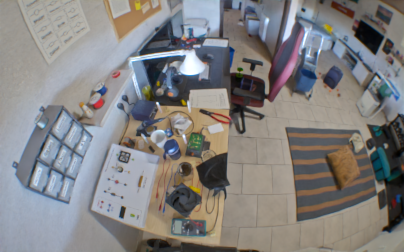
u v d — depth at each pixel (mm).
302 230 1049
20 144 241
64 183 370
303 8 4246
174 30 1274
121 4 660
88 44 531
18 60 194
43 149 293
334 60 2972
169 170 767
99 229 613
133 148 843
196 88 1209
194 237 561
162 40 1048
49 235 269
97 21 537
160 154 824
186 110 1002
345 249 728
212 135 880
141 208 614
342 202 1096
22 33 172
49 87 367
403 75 944
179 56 1549
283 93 2170
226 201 1346
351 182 1207
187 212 563
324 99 2074
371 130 1592
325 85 2209
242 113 1794
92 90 629
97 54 613
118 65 815
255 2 2883
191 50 699
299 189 1310
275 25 2303
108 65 721
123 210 583
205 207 647
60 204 392
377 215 780
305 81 1864
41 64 304
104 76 705
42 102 341
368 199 979
